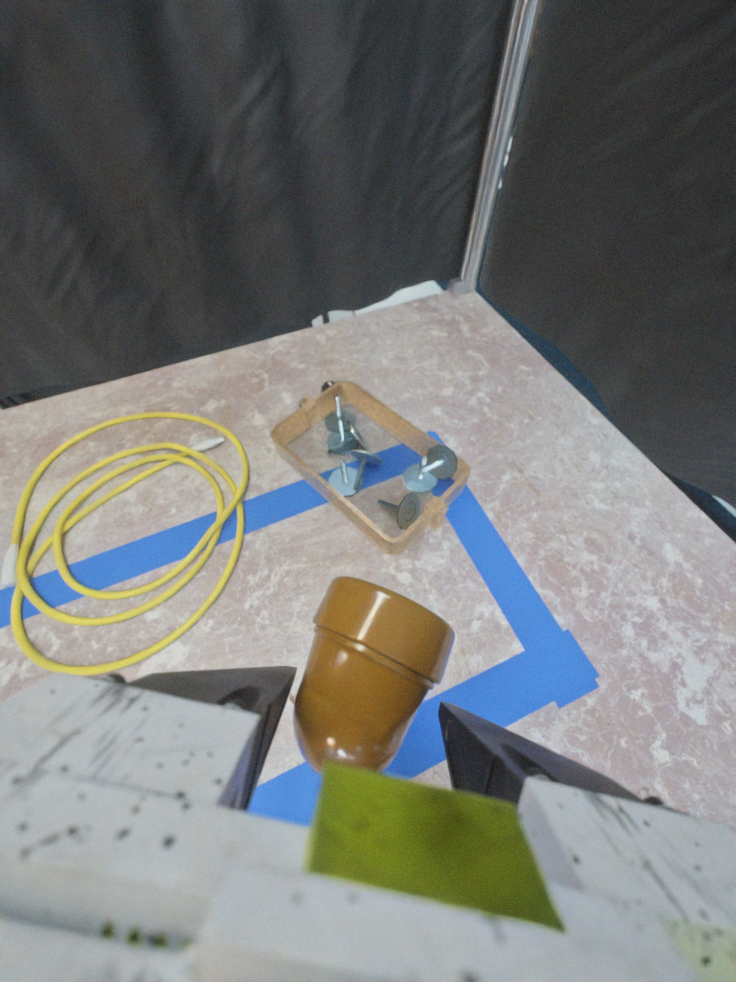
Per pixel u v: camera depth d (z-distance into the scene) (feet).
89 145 1.056
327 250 1.544
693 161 0.964
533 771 0.262
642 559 1.095
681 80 0.945
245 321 1.644
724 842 0.223
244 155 1.198
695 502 4.479
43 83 0.949
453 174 1.521
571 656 0.959
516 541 1.133
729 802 0.804
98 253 1.235
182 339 1.610
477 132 1.415
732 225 0.912
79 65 0.927
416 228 1.647
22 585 1.053
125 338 1.457
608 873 0.184
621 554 1.105
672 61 0.945
